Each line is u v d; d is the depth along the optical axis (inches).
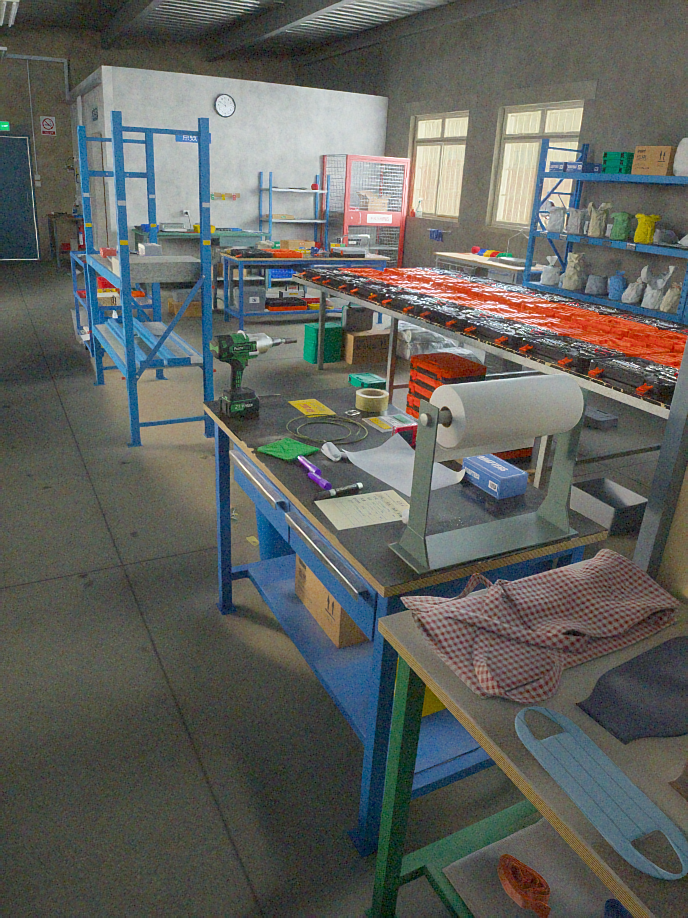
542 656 42.62
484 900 52.59
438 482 67.74
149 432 164.20
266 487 71.82
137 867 60.47
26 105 430.89
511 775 34.79
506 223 328.49
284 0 342.11
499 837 58.46
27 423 165.75
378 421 83.67
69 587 101.56
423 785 63.66
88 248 183.42
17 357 223.07
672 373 117.96
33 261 459.31
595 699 39.28
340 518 59.42
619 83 254.63
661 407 105.88
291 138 379.68
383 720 57.13
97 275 408.15
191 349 169.36
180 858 61.62
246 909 57.45
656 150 219.78
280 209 392.10
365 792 60.82
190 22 402.34
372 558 53.39
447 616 44.62
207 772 71.14
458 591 57.92
